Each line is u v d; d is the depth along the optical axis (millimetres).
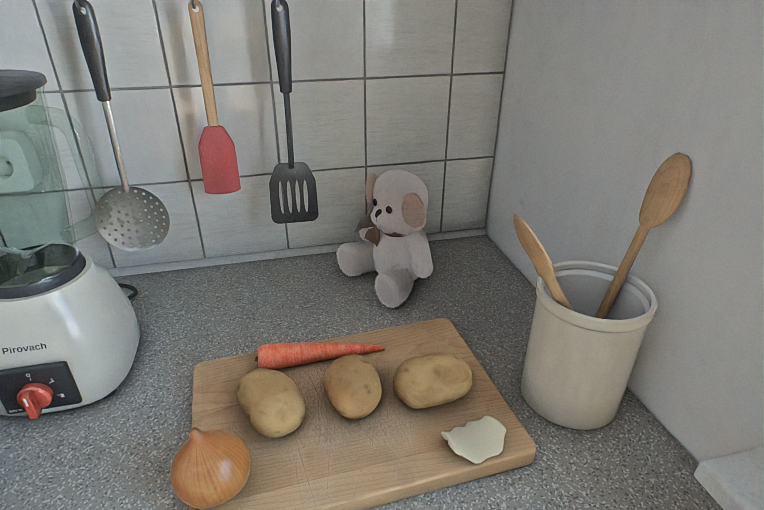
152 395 633
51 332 564
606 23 611
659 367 591
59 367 564
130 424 592
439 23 801
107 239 764
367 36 785
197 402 593
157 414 606
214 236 889
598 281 606
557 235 770
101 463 546
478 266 909
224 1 717
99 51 651
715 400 519
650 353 603
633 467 543
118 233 769
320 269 899
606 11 608
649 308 540
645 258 593
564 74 705
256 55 761
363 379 553
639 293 567
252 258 926
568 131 711
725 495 411
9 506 502
